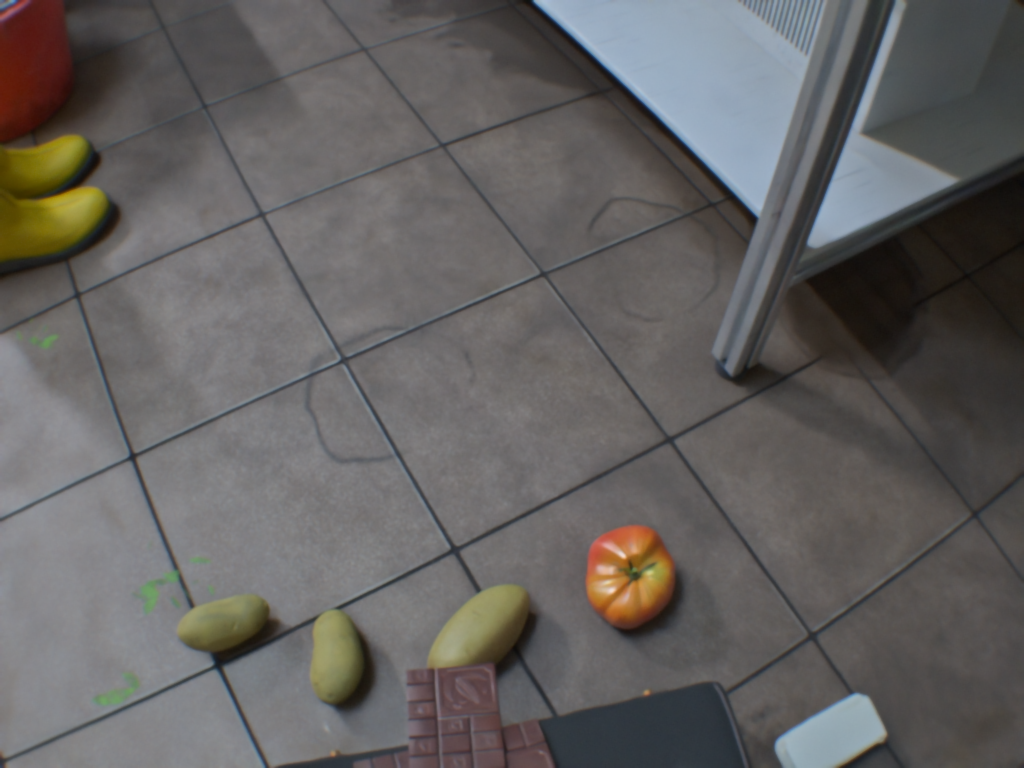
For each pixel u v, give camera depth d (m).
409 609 1.021
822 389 1.197
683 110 1.136
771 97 1.163
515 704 0.966
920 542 1.078
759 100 1.158
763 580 1.049
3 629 0.976
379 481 1.107
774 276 1.010
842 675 0.986
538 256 1.301
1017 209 1.418
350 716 0.952
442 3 1.644
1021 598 1.034
